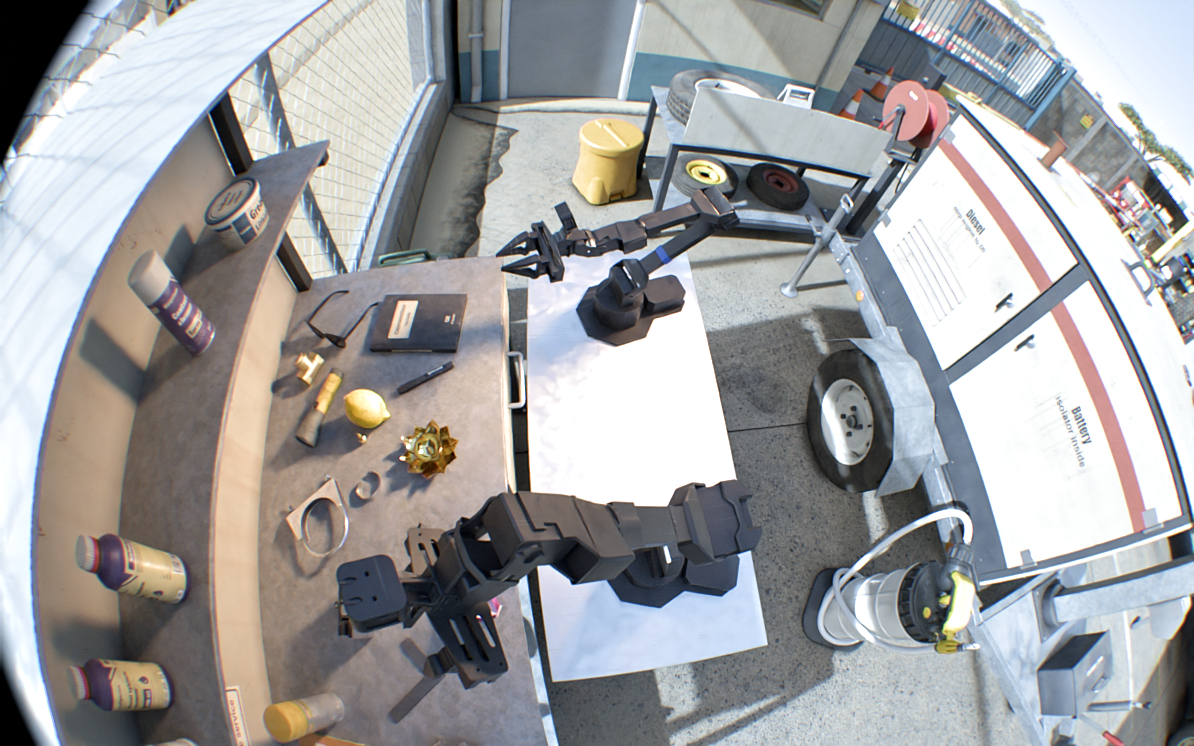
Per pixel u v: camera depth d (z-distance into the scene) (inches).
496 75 96.82
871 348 62.44
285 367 30.70
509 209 87.24
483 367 35.81
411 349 34.25
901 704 63.52
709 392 45.40
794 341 89.64
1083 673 43.96
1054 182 42.03
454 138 94.11
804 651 64.62
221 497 20.53
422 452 30.99
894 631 49.89
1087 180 130.74
